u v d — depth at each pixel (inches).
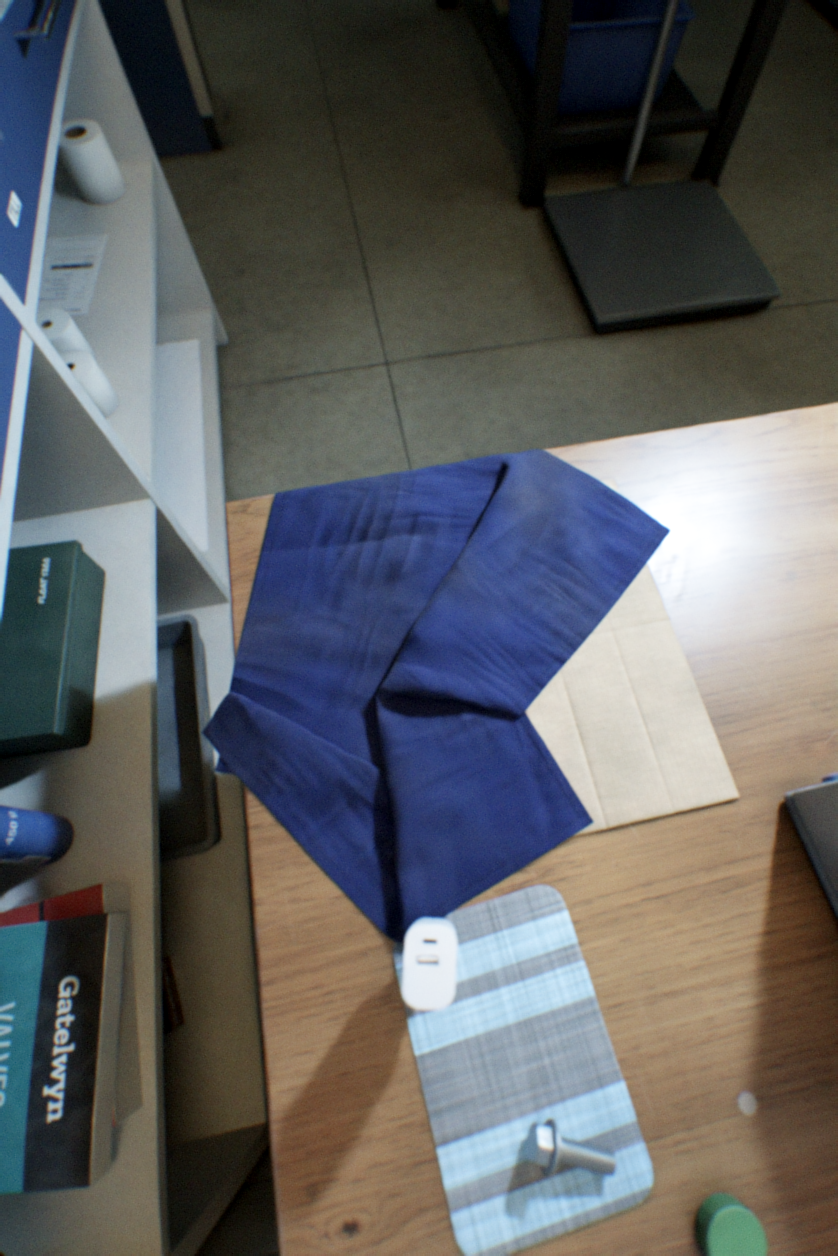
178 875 38.45
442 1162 13.84
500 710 17.89
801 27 95.34
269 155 78.92
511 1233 13.32
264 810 17.12
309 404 60.90
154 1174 21.58
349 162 78.32
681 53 90.78
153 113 74.12
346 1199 13.59
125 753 27.91
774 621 19.67
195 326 59.00
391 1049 14.79
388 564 20.34
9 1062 20.07
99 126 42.18
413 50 90.52
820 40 93.58
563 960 15.57
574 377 62.65
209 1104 33.53
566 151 79.64
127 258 42.36
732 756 17.84
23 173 25.17
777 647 19.29
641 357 63.93
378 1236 13.32
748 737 18.08
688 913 16.09
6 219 23.16
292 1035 14.89
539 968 15.49
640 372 63.03
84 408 27.28
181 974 36.16
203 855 38.96
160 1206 21.26
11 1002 20.80
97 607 30.33
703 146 74.12
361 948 15.70
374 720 18.19
